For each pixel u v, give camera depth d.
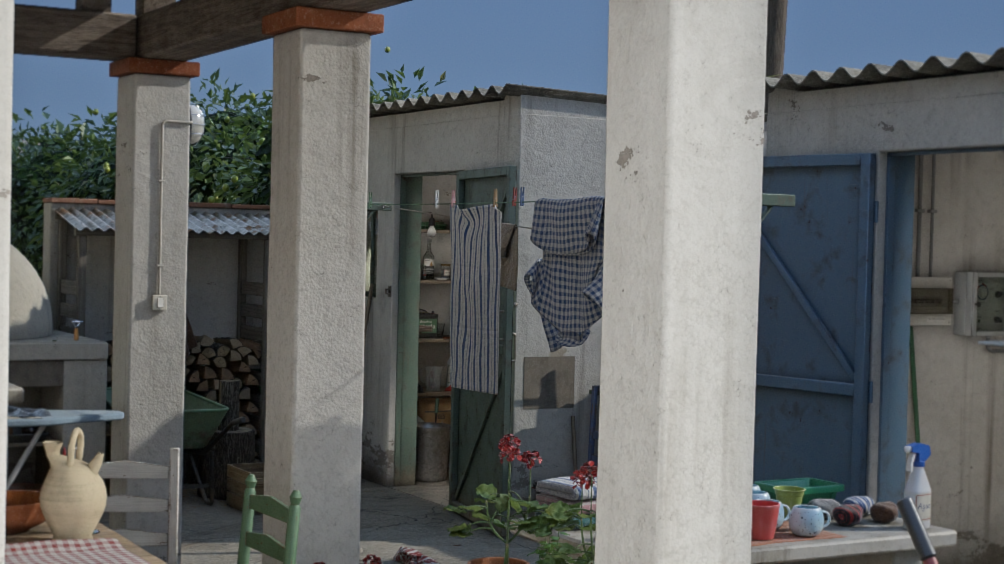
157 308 6.640
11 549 4.132
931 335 7.607
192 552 8.036
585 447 9.169
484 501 4.191
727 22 3.342
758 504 4.419
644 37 3.361
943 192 7.614
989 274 7.592
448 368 11.822
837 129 6.909
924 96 6.463
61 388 9.232
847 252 6.793
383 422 10.392
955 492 7.719
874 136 6.706
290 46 5.090
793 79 6.979
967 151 6.311
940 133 6.379
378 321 10.475
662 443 3.303
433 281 11.452
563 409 9.087
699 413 3.342
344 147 5.100
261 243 11.259
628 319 3.405
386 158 10.393
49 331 9.679
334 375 5.108
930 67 6.319
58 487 4.260
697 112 3.312
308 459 5.075
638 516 3.364
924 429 7.607
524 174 8.911
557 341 5.873
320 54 5.050
